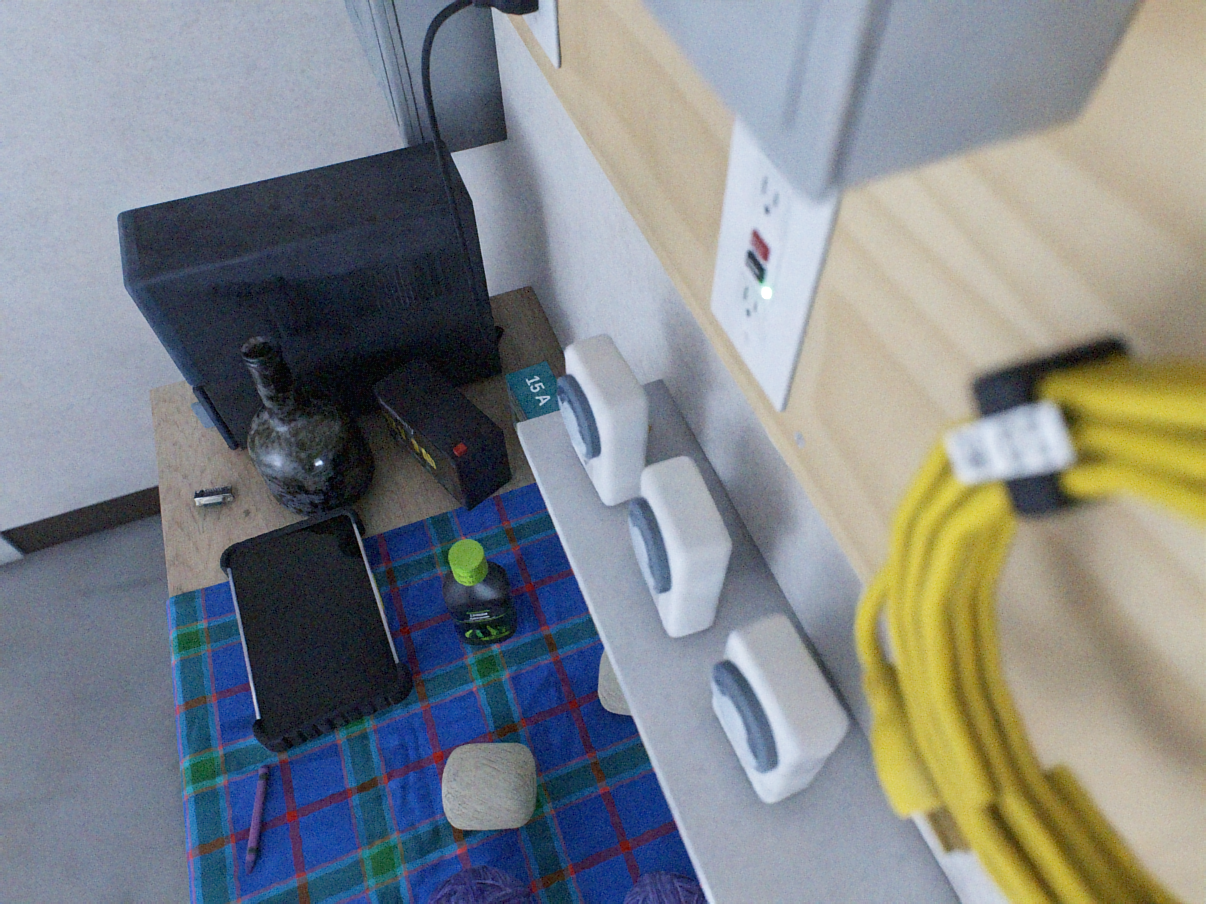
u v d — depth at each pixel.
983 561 0.239
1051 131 0.236
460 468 0.872
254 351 0.798
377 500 0.951
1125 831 0.300
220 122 1.362
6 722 1.728
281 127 1.403
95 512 1.926
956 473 0.216
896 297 0.327
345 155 1.481
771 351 0.436
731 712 0.464
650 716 0.544
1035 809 0.241
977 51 0.193
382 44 0.871
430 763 0.782
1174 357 0.221
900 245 0.315
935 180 0.286
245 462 0.985
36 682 1.774
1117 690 0.280
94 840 1.596
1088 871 0.232
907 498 0.239
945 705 0.247
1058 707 0.312
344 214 0.824
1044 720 0.323
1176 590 0.245
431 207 0.829
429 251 0.863
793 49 0.193
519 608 0.870
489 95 0.952
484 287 0.929
